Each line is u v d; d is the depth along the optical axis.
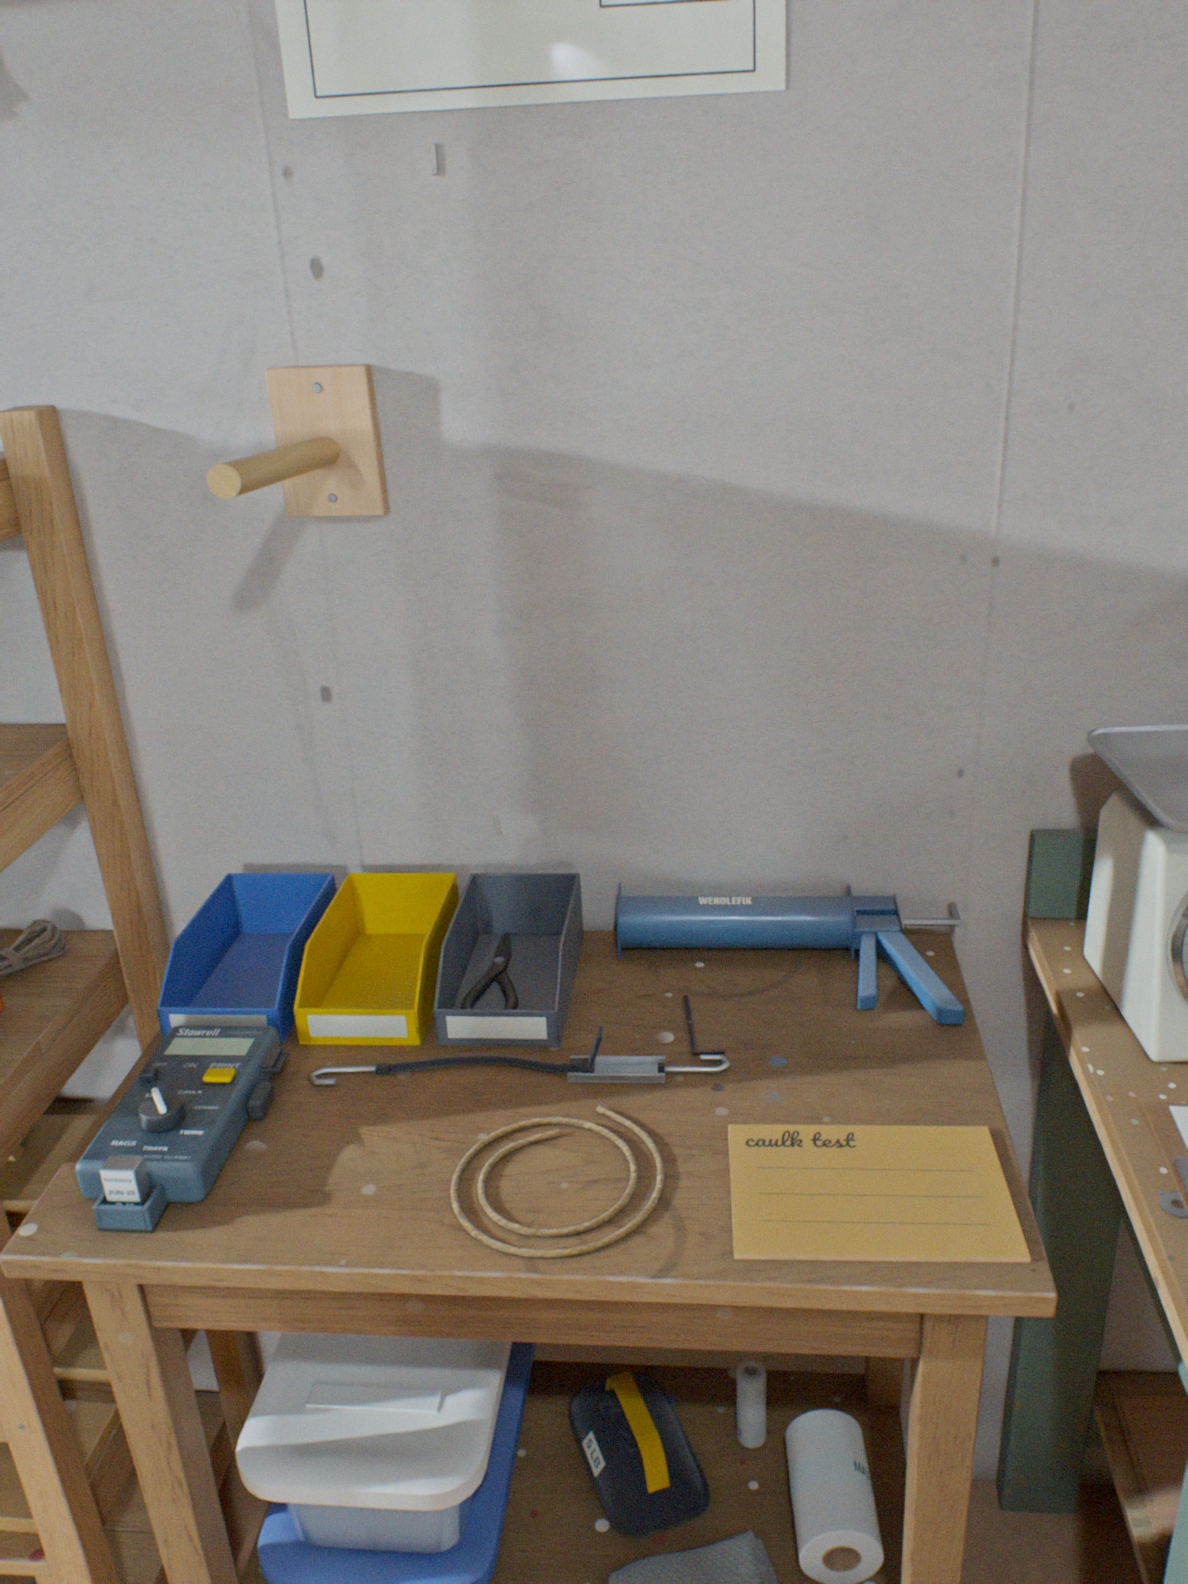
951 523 1.150
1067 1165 1.363
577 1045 1.145
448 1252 0.925
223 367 1.152
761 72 1.020
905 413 1.115
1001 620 1.181
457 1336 0.987
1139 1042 1.084
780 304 1.089
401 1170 1.006
